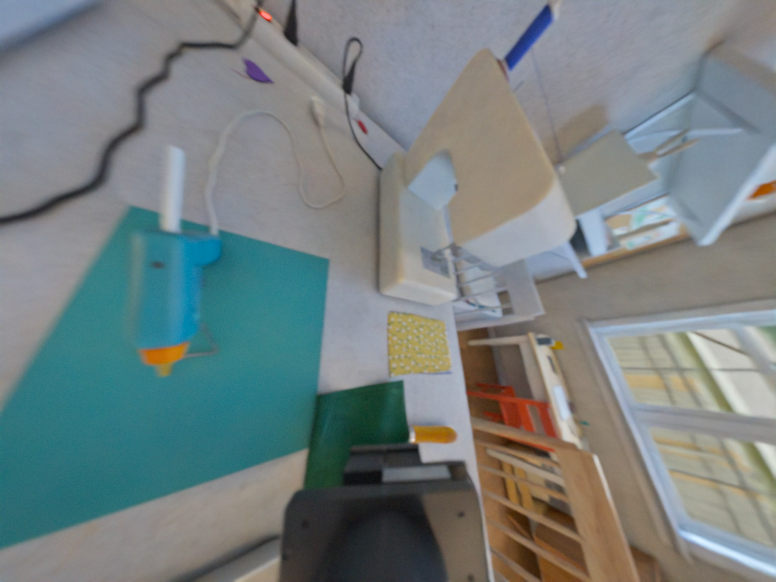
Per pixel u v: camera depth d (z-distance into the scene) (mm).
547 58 423
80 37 180
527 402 1094
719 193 556
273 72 332
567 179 623
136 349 142
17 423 106
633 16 369
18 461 103
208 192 204
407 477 94
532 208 154
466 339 1753
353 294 288
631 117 534
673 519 1005
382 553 66
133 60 202
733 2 354
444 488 87
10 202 129
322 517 81
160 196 181
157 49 222
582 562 991
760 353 930
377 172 442
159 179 185
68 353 124
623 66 436
